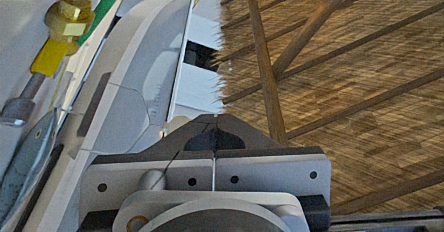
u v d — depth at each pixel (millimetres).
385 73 2942
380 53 3121
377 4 3681
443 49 2844
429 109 2507
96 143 3668
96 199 96
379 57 3089
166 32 5959
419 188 2061
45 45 390
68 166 3366
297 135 2775
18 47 296
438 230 101
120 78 4569
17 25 180
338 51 3274
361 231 99
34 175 528
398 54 3021
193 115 20875
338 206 2180
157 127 4202
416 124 2450
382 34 3203
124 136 3888
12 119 331
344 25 3672
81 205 95
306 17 4097
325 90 3088
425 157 2254
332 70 3258
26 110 343
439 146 2265
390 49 3112
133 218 80
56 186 3276
